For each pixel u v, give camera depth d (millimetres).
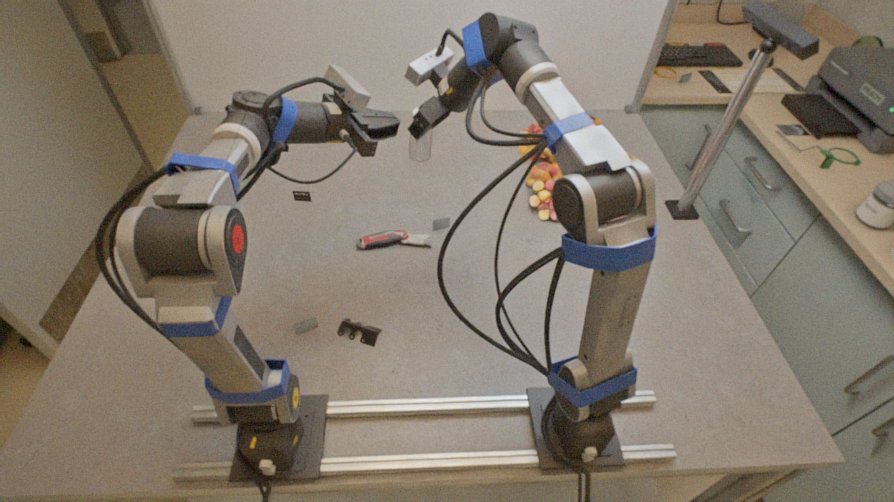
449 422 773
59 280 1698
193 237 413
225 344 468
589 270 999
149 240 412
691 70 1594
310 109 654
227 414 605
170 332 438
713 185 1653
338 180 1178
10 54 1492
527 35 599
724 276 996
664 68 1596
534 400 774
